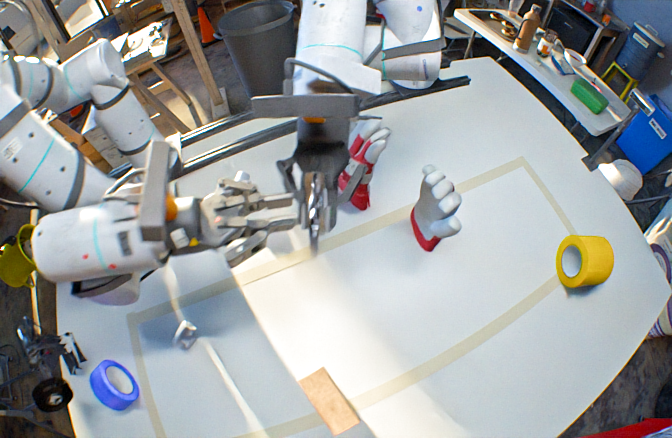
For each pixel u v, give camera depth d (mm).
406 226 682
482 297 592
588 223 666
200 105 2156
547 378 486
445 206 444
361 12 346
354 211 705
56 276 243
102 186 342
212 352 547
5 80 160
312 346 557
